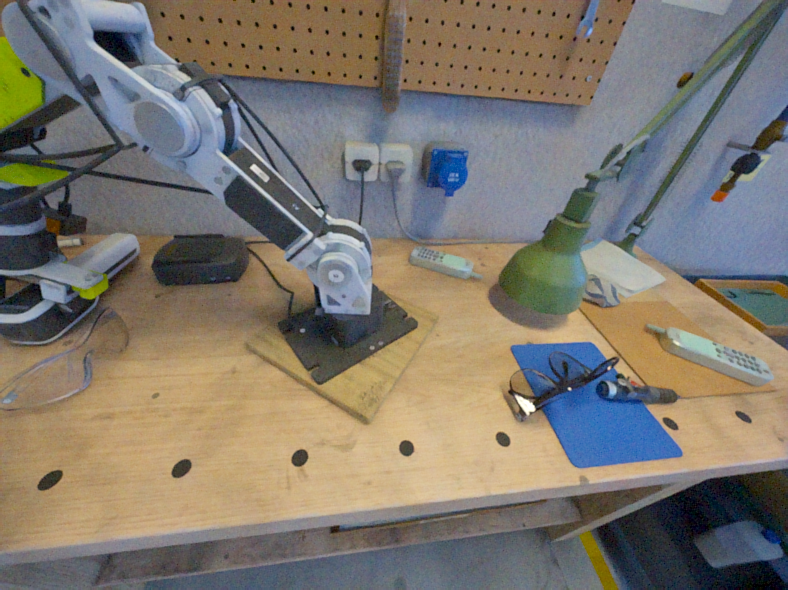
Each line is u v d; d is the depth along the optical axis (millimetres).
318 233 314
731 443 370
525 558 957
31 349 394
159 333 431
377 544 767
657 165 667
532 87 517
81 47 203
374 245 673
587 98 538
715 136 638
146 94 222
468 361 437
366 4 424
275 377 391
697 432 378
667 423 384
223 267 507
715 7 489
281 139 545
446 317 507
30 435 313
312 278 354
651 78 549
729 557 831
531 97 527
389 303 487
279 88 494
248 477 300
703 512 984
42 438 312
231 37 430
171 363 394
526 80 509
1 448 302
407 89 497
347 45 451
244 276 549
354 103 521
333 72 471
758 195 754
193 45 431
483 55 479
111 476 291
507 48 476
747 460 355
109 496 278
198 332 438
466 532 801
